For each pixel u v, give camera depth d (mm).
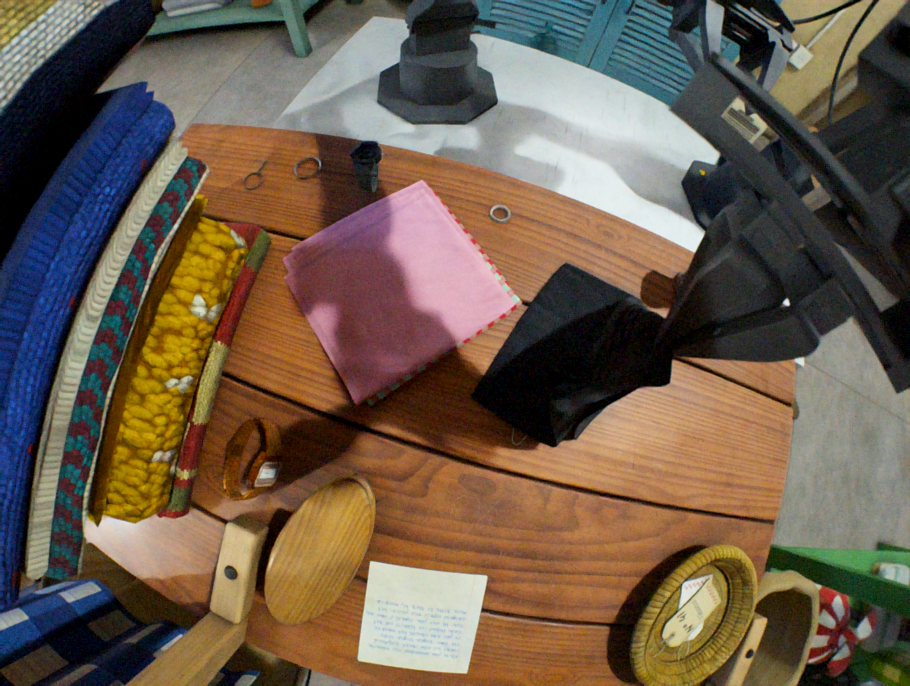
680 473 276
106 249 111
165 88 1032
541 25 897
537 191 333
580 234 324
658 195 457
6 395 73
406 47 402
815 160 60
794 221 73
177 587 232
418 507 264
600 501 269
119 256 118
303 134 340
